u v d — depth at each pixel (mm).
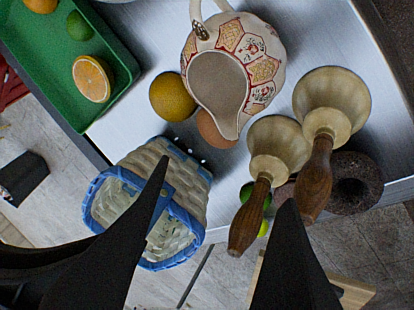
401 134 270
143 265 440
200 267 1913
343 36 243
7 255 183
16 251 189
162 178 112
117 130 456
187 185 367
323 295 99
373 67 247
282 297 113
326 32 248
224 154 391
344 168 273
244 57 209
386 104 261
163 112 349
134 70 343
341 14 232
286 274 116
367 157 269
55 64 421
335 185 296
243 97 291
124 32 339
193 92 268
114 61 368
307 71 278
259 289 131
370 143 292
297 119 308
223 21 216
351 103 249
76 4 308
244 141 364
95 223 431
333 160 279
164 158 119
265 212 425
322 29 247
